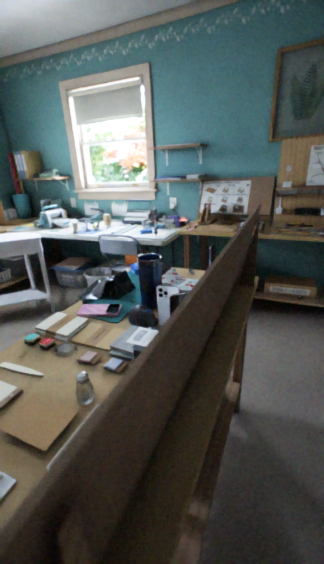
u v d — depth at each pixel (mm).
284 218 2274
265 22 2037
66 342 865
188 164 2626
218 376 694
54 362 777
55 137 3125
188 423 572
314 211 2127
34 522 154
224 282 722
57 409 608
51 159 3258
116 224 2884
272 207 2459
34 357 802
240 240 769
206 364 738
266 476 1221
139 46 2433
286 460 1281
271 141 2263
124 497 380
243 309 999
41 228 2895
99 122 2856
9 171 3465
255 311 2551
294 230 2028
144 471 477
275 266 2637
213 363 740
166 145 2408
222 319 943
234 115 2322
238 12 2080
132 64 2509
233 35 2138
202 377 694
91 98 2811
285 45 2035
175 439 540
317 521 1070
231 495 1160
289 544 1012
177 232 2417
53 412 601
